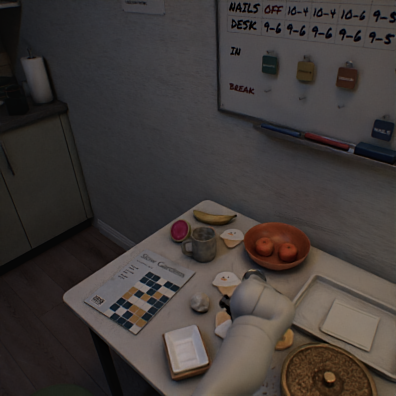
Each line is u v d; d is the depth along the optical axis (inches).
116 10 56.67
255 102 45.96
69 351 70.97
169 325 39.86
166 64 54.47
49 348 71.70
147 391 63.83
